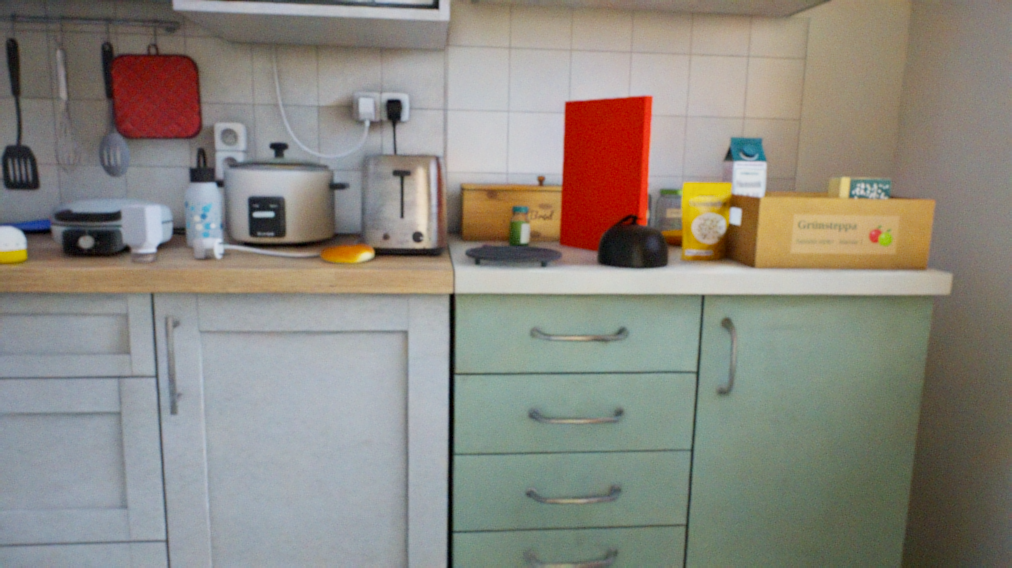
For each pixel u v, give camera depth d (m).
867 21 1.874
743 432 1.396
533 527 1.387
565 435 1.361
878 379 1.405
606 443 1.372
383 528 1.365
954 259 1.721
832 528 1.451
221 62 1.730
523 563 1.397
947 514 1.741
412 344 1.303
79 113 1.718
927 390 1.812
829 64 1.883
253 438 1.311
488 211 1.680
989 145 1.616
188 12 1.362
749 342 1.366
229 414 1.300
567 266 1.326
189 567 1.333
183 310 1.253
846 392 1.403
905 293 1.341
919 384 1.416
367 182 1.392
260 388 1.297
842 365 1.393
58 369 1.249
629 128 1.438
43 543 1.299
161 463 1.298
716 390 1.375
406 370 1.318
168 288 1.209
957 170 1.713
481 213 1.679
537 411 1.344
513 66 1.798
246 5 1.349
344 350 1.301
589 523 1.397
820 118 1.905
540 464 1.366
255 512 1.335
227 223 1.515
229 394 1.294
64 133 1.722
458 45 1.776
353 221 1.823
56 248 1.414
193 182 1.451
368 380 1.314
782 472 1.419
